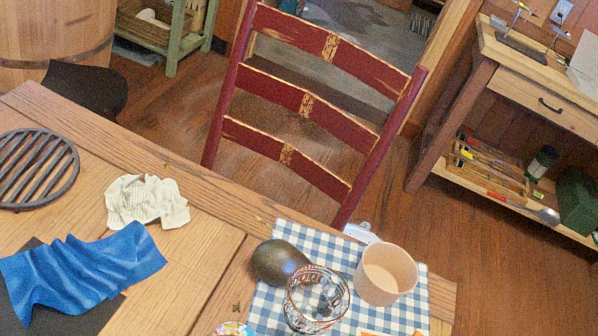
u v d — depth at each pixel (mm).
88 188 624
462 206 2129
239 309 551
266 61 2634
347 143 927
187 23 2213
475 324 1577
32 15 1331
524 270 1897
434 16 4570
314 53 887
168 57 2133
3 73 1461
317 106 929
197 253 602
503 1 1868
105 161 679
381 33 3614
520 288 1798
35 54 1437
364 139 898
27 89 740
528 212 1935
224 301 558
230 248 627
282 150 1013
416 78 795
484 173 2021
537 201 2036
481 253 1902
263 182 1836
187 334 516
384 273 672
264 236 663
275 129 2141
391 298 597
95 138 705
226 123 1017
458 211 2086
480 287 1736
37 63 1465
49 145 659
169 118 1964
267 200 723
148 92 2062
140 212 621
